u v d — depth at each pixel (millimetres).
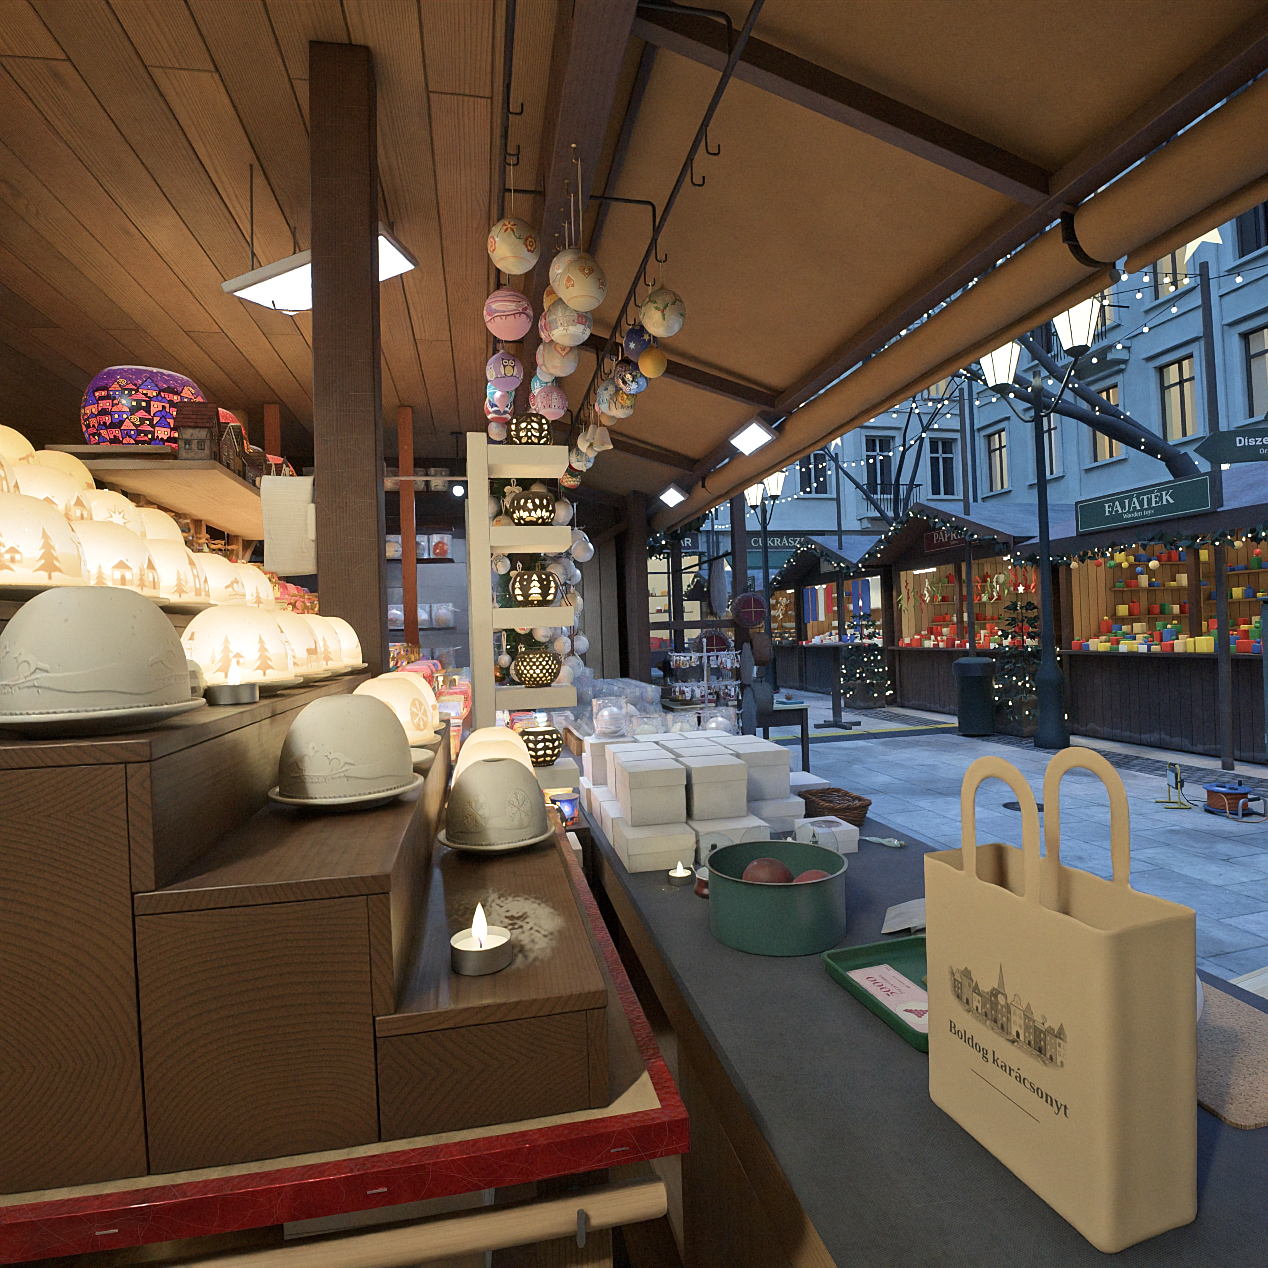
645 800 1381
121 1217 350
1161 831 4387
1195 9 909
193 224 1745
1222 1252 463
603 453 3600
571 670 3117
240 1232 562
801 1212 564
